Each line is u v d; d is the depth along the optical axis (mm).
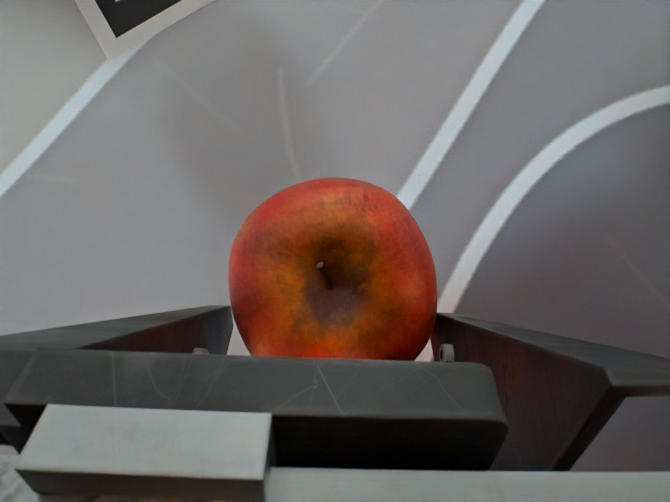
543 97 198
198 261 193
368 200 130
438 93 199
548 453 69
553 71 199
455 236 192
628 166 194
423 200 194
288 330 123
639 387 55
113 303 192
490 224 193
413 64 200
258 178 196
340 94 200
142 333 79
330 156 197
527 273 190
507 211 193
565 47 200
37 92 202
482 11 202
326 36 202
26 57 204
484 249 192
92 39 204
